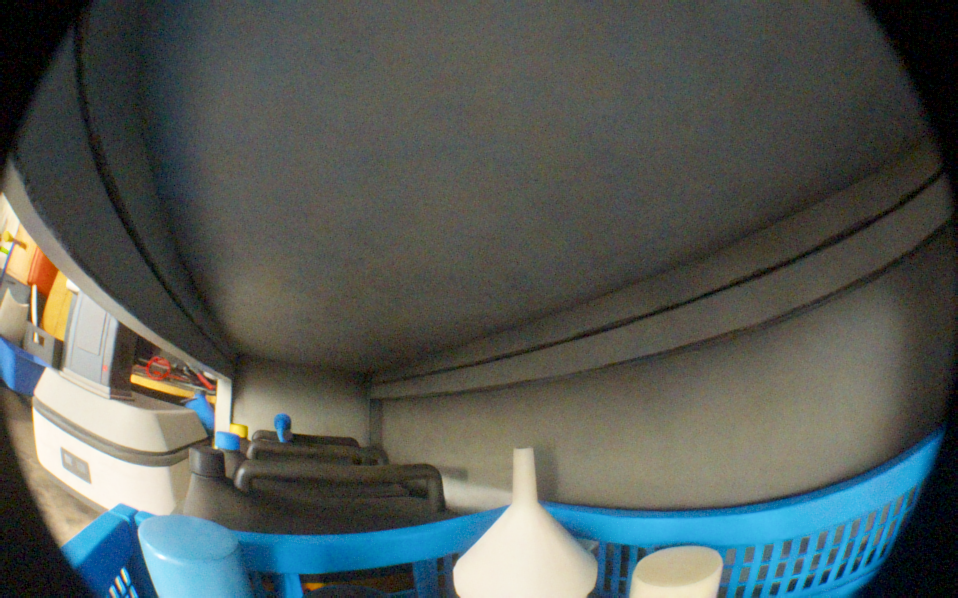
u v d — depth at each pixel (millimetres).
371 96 88
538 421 348
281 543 130
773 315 146
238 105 77
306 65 71
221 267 192
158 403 442
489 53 76
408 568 198
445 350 484
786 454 125
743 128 87
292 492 296
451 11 62
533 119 102
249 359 600
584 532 209
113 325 275
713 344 206
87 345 216
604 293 272
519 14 63
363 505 299
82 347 205
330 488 349
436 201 148
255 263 192
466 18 64
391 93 88
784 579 55
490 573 129
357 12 58
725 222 157
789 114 69
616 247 193
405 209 152
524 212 158
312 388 681
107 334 261
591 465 274
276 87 76
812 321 134
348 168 121
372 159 118
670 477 204
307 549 138
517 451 182
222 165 102
